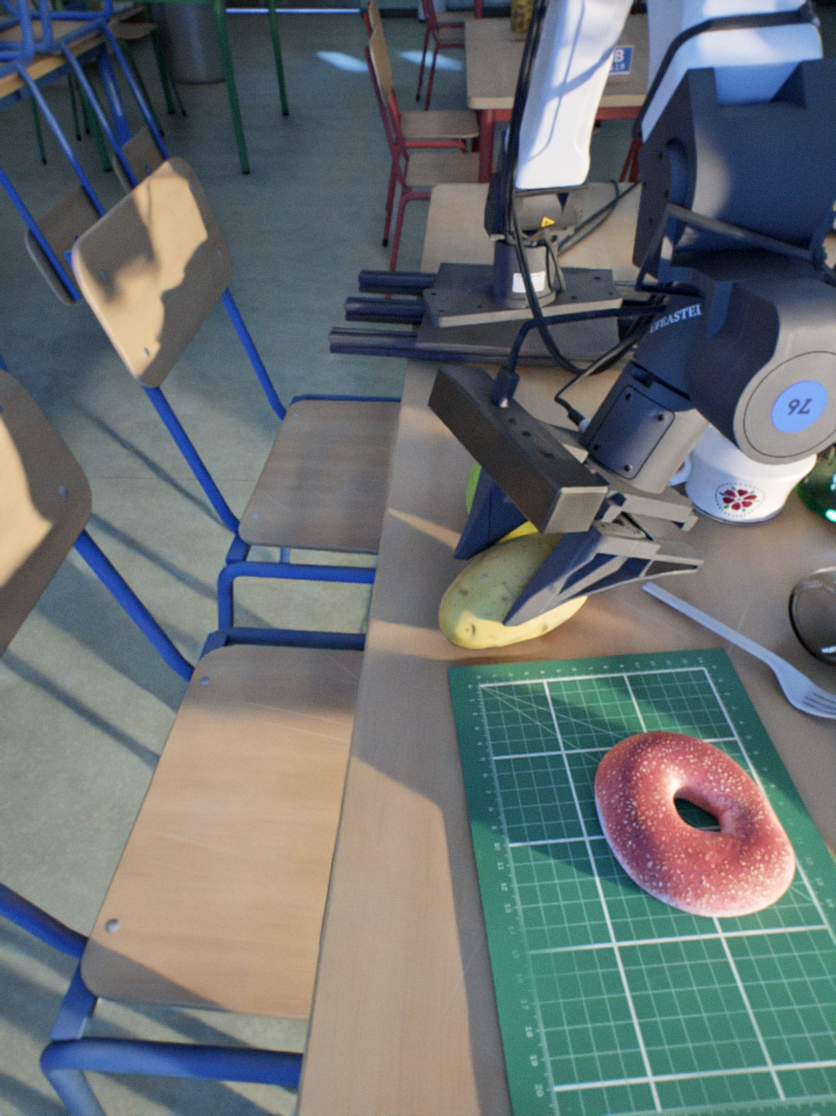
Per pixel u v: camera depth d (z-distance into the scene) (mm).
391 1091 305
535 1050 313
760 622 485
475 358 736
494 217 682
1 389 615
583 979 331
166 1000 600
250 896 656
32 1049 978
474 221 1022
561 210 667
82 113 4428
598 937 344
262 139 4043
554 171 625
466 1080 308
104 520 1744
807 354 306
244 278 2739
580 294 765
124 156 1998
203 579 1596
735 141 323
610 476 404
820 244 357
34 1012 1008
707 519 560
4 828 1194
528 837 378
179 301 939
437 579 518
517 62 2314
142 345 848
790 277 332
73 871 1142
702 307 367
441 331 732
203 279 1007
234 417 2061
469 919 352
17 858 1159
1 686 1397
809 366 309
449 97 4662
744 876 341
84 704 1364
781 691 445
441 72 5164
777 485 521
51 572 640
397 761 414
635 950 340
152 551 1663
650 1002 325
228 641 894
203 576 1603
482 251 946
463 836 382
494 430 365
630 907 353
